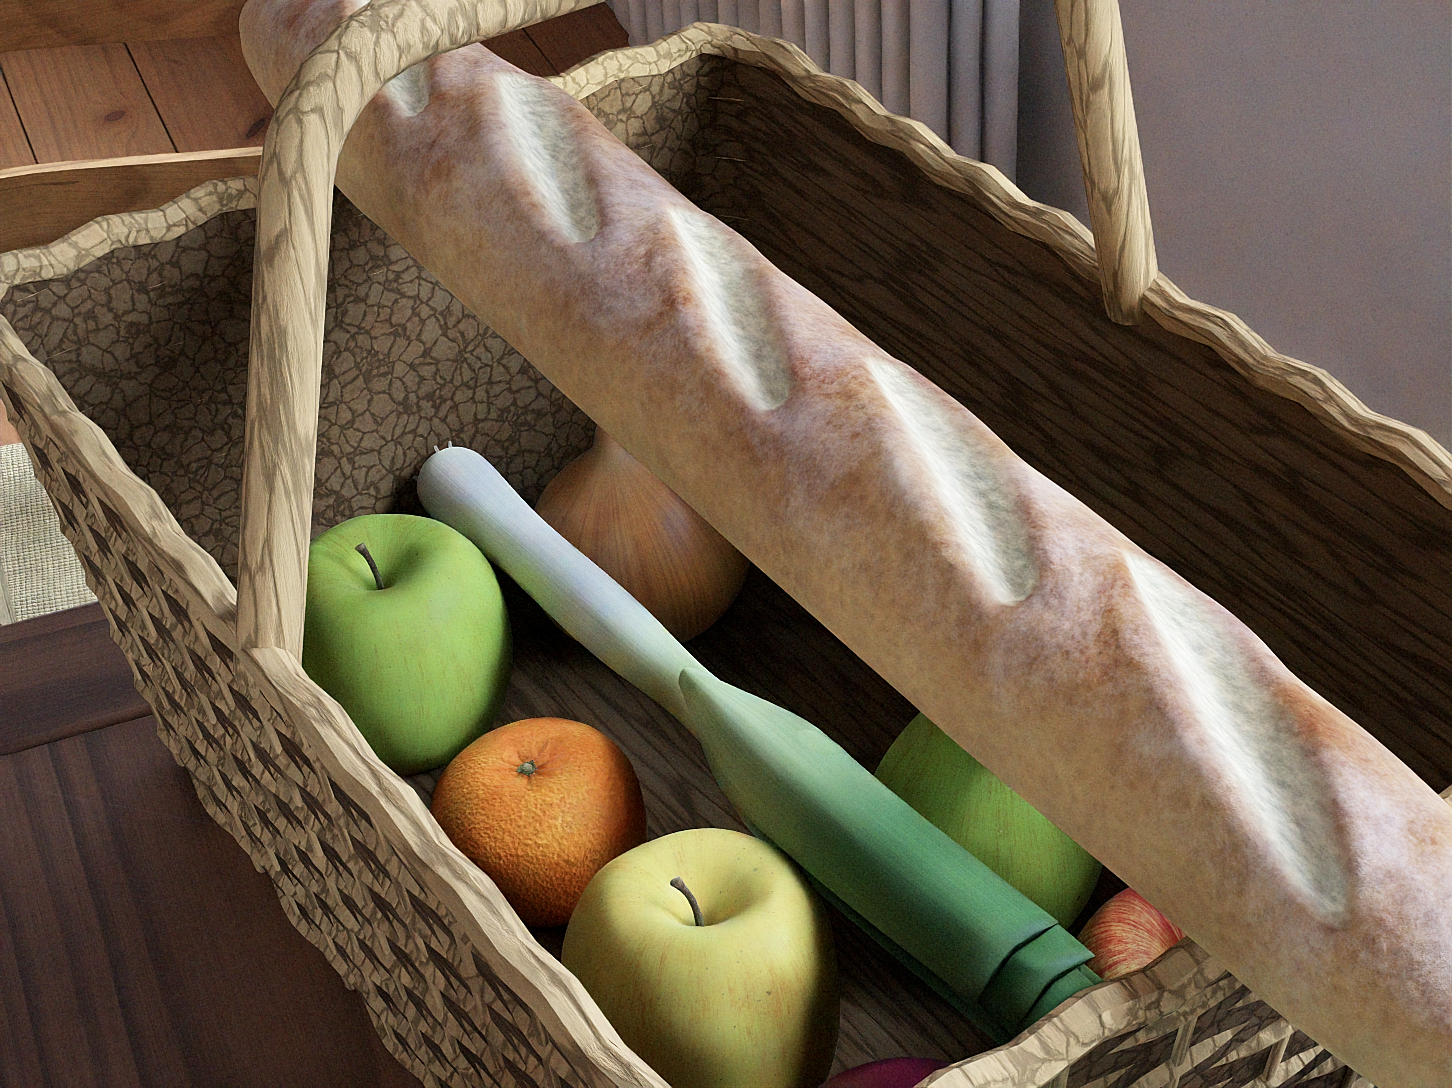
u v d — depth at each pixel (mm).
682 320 641
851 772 702
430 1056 690
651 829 799
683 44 861
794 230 867
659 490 838
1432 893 482
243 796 744
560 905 750
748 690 849
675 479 646
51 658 891
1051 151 2025
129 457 807
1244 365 700
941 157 792
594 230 682
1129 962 657
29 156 2782
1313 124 1651
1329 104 1628
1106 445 759
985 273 787
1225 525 724
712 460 626
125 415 802
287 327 573
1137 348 737
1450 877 485
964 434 599
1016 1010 635
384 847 589
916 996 739
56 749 853
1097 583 549
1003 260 778
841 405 605
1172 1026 530
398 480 863
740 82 869
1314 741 508
